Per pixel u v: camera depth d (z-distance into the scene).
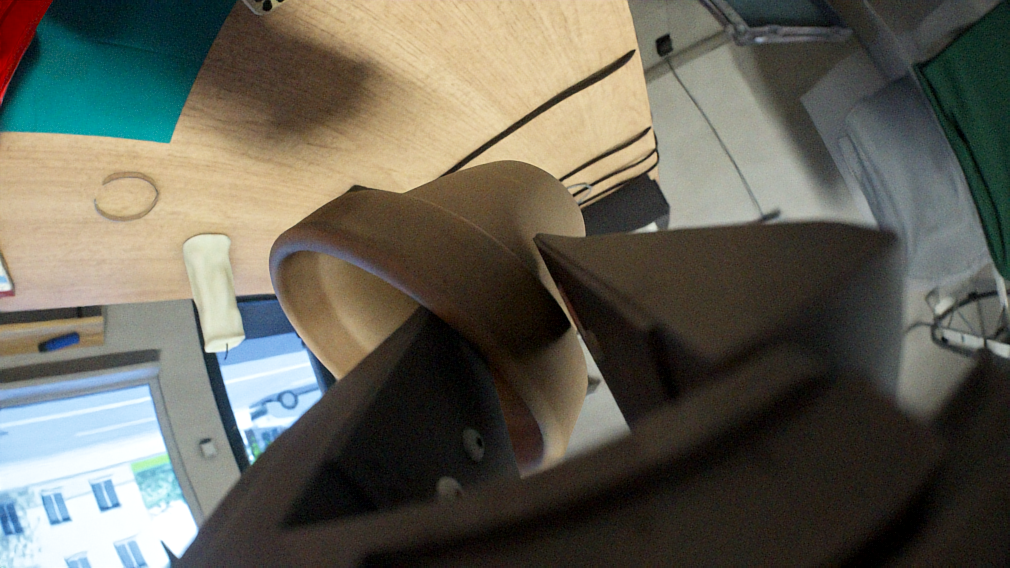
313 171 0.301
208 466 1.461
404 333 0.062
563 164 0.519
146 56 0.116
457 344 0.076
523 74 0.289
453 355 0.071
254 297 2.211
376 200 0.082
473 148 0.383
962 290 0.753
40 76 0.070
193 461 1.403
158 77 0.133
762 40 0.669
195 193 0.241
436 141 0.343
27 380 0.704
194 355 1.662
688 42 1.630
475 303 0.069
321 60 0.193
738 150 1.644
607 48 0.285
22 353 0.733
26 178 0.105
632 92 0.378
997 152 0.234
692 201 1.797
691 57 1.695
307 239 0.076
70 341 0.891
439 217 0.079
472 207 0.099
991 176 0.269
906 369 1.165
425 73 0.247
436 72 0.250
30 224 0.132
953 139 0.354
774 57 1.454
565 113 0.380
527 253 0.096
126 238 0.229
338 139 0.277
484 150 0.384
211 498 1.386
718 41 1.599
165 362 1.492
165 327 1.561
